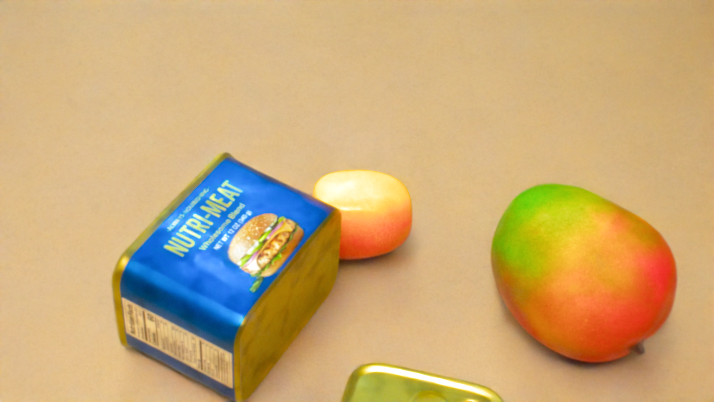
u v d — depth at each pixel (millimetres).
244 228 730
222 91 938
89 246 827
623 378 772
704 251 848
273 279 705
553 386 765
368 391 655
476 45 989
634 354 785
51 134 898
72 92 930
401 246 839
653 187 888
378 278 818
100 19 991
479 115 932
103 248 826
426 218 857
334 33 992
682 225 863
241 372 719
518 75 966
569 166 899
